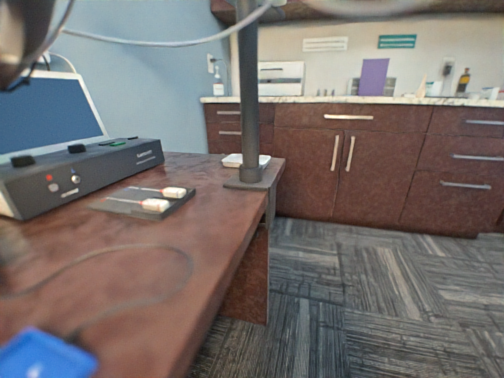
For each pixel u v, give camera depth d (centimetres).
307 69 164.1
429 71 144.0
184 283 17.5
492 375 64.7
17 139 34.0
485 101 97.7
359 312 90.4
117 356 12.3
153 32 92.1
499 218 132.7
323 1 10.1
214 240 23.3
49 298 16.0
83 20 63.3
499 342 74.5
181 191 31.9
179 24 108.5
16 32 15.7
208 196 34.0
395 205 133.2
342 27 147.0
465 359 70.4
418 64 144.1
